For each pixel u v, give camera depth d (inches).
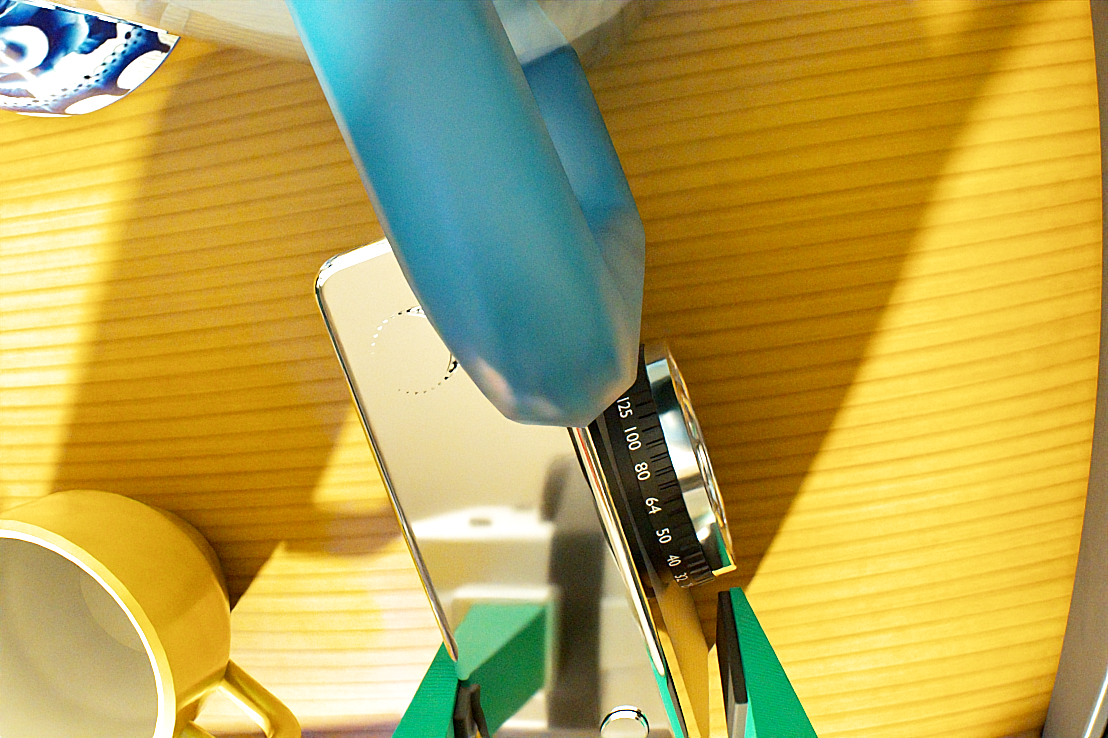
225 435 9.48
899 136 7.83
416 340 6.06
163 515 8.72
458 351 2.92
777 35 8.09
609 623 5.98
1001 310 7.60
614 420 6.83
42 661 9.11
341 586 9.22
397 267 6.28
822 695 8.04
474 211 2.71
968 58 7.63
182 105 9.50
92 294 9.80
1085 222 7.36
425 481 6.27
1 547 8.79
